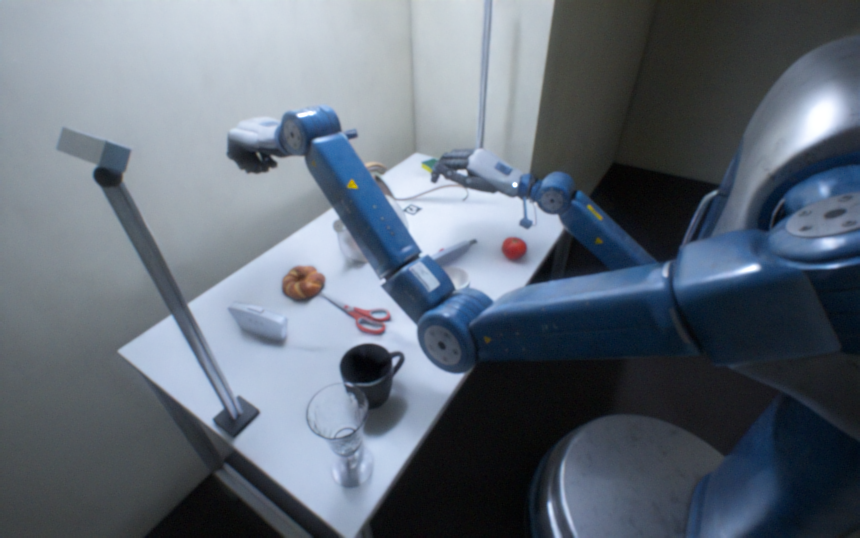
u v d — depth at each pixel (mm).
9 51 710
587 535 1015
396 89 1590
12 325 839
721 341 412
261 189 1229
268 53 1105
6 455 907
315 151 701
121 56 842
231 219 1178
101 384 1027
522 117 1485
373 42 1409
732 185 536
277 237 1341
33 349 883
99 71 820
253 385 829
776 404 816
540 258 1113
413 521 1306
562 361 1764
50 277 866
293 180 1319
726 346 412
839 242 334
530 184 985
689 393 1624
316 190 1416
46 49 747
